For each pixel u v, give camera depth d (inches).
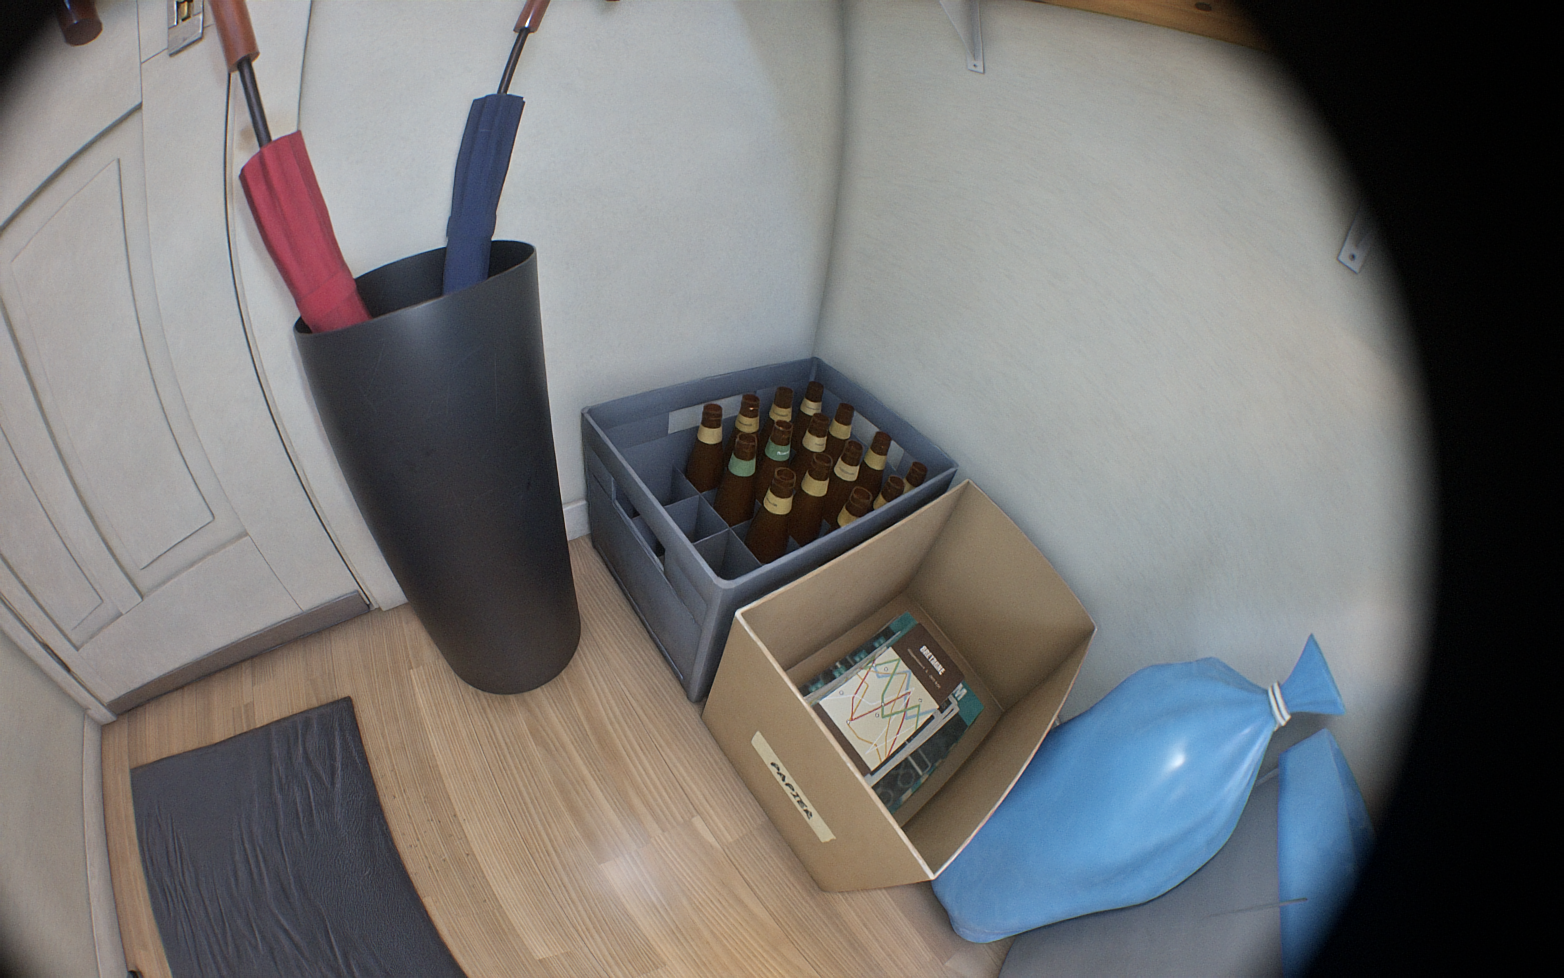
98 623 9.68
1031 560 17.27
